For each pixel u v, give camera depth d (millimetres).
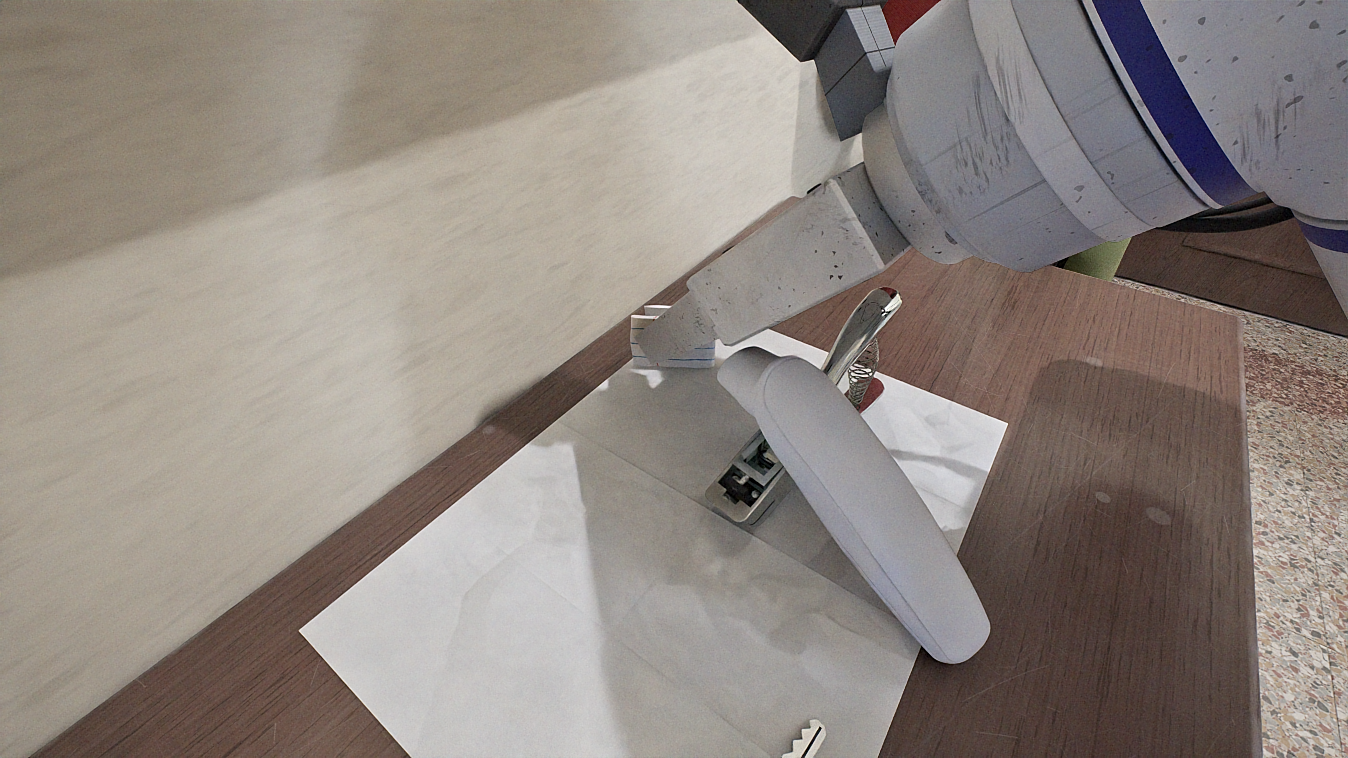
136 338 185
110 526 200
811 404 234
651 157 367
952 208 171
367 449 276
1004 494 287
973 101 155
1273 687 964
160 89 167
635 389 345
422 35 222
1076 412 331
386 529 272
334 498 271
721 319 245
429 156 244
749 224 522
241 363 214
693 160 408
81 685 212
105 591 207
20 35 143
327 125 207
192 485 217
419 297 266
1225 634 233
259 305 212
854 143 666
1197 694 216
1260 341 1685
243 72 181
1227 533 269
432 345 283
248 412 223
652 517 276
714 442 312
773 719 209
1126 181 145
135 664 225
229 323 206
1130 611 241
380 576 252
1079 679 220
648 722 209
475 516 276
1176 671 223
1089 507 281
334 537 268
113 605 211
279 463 242
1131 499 284
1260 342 1681
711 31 368
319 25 193
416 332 273
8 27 141
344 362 248
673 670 222
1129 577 253
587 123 311
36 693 201
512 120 271
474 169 264
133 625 219
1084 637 233
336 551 263
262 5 179
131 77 161
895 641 231
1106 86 134
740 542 265
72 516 190
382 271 246
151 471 204
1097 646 230
